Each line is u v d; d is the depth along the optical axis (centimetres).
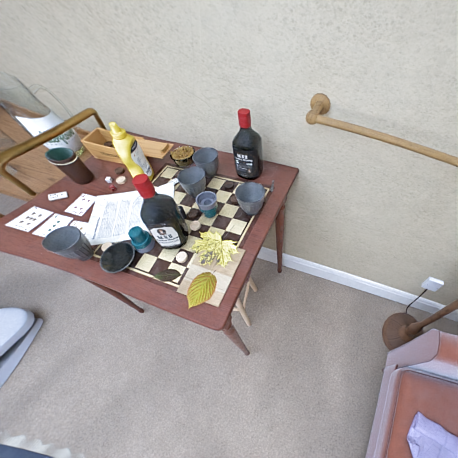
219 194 75.6
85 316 125.5
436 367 80.6
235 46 55.3
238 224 70.7
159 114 78.7
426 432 74.0
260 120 71.4
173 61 62.6
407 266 114.5
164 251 65.0
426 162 66.8
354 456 106.9
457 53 45.7
